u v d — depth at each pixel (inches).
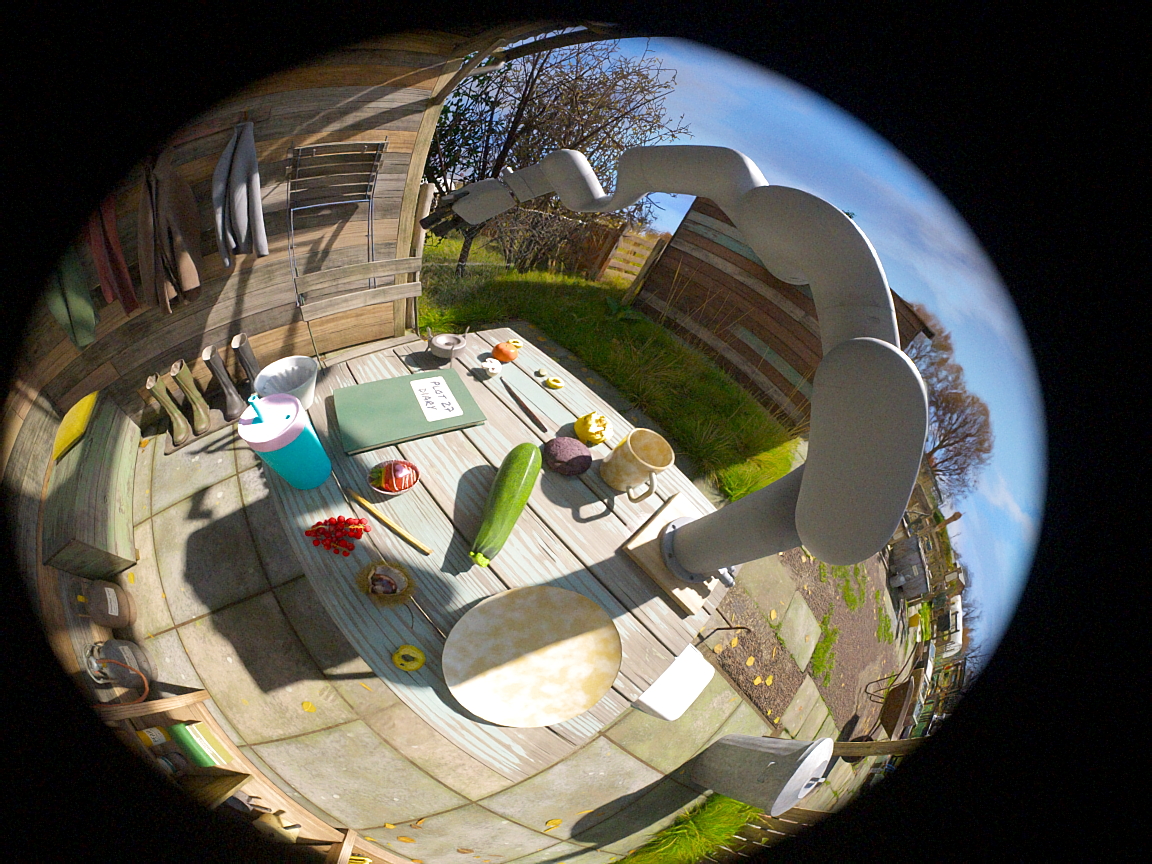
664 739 23.20
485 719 7.58
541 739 7.60
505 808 11.98
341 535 11.16
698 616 13.19
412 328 67.40
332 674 22.63
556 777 17.70
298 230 25.66
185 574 21.30
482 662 9.75
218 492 31.02
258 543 29.70
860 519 4.16
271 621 24.01
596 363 75.36
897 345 3.35
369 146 14.99
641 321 104.68
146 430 28.83
